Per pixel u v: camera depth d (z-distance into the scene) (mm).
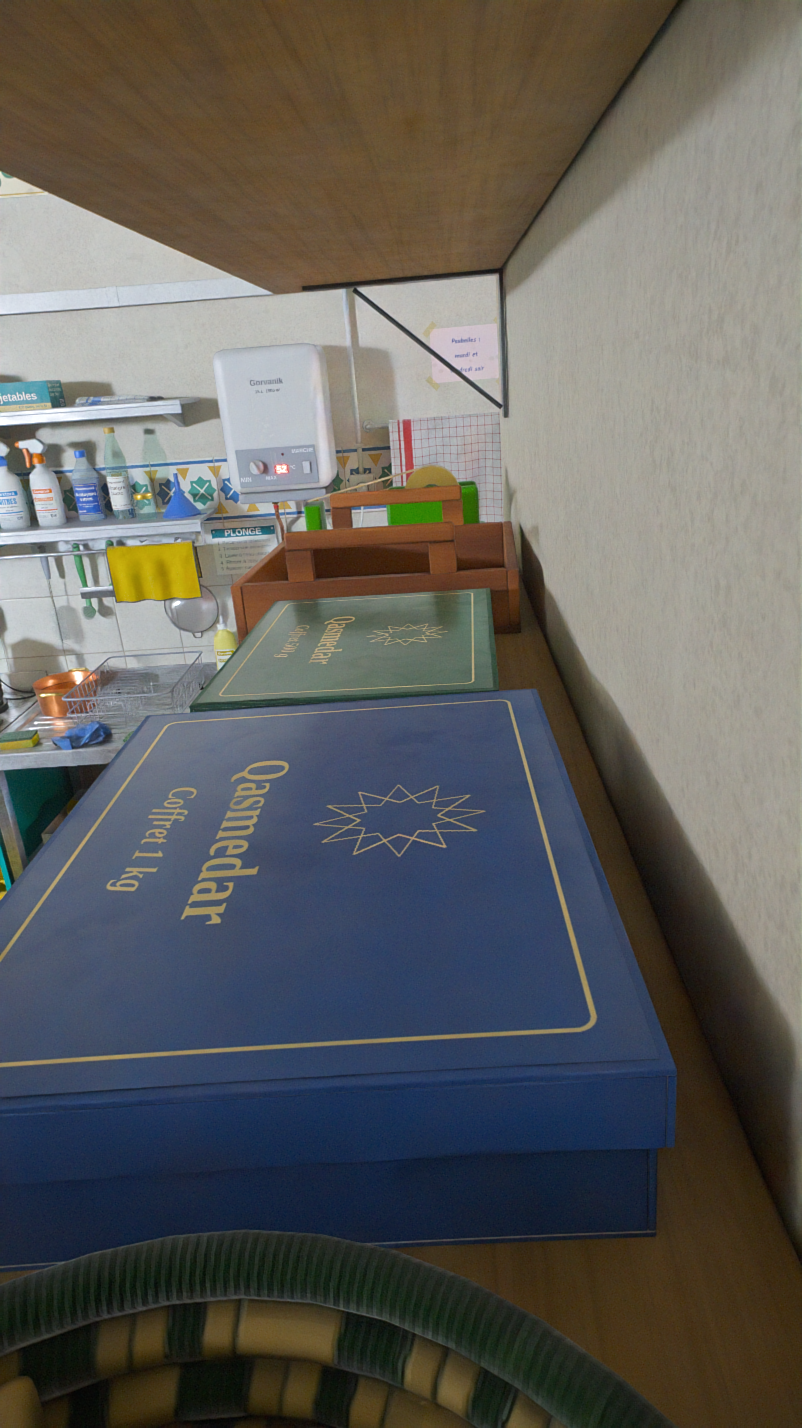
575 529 507
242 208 472
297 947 244
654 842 348
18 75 257
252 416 2543
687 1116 248
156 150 346
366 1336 170
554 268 532
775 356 195
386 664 490
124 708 2887
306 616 602
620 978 222
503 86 301
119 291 2631
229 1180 210
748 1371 188
